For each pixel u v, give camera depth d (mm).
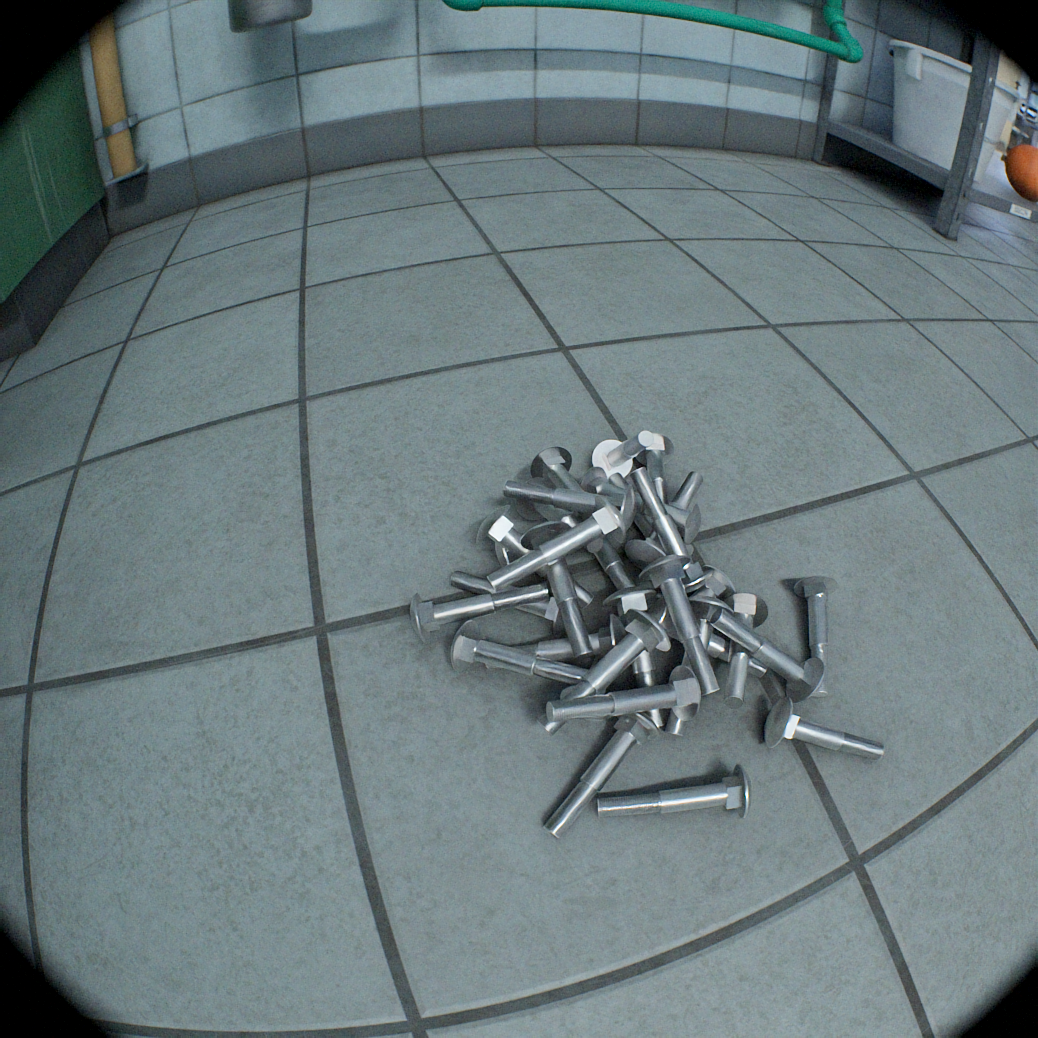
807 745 250
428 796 237
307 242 621
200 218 745
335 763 244
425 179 776
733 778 229
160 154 698
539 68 805
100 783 221
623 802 227
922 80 695
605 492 318
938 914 183
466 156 871
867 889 199
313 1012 166
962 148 666
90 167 611
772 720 243
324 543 326
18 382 465
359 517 339
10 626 274
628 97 885
